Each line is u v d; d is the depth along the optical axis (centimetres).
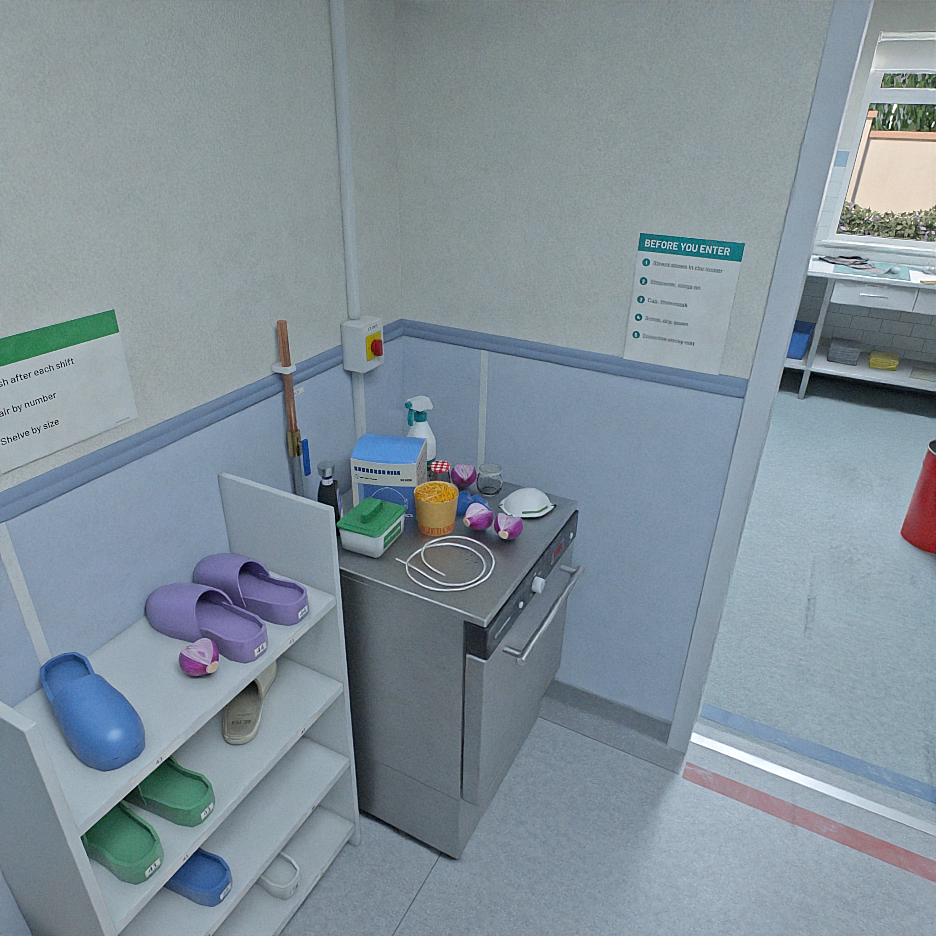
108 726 111.1
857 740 229.6
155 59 118.2
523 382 195.9
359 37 161.6
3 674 120.2
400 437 180.3
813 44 135.0
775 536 338.1
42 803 99.9
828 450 424.8
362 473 171.4
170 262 130.4
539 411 197.3
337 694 163.0
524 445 204.4
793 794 211.0
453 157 178.5
